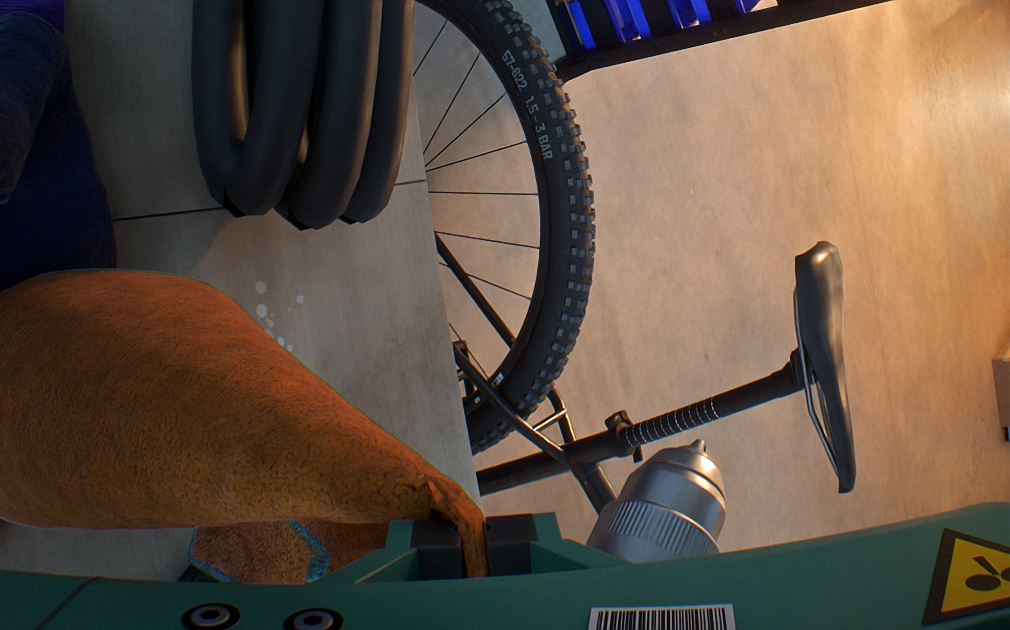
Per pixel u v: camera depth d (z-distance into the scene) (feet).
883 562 0.391
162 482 0.588
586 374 6.570
